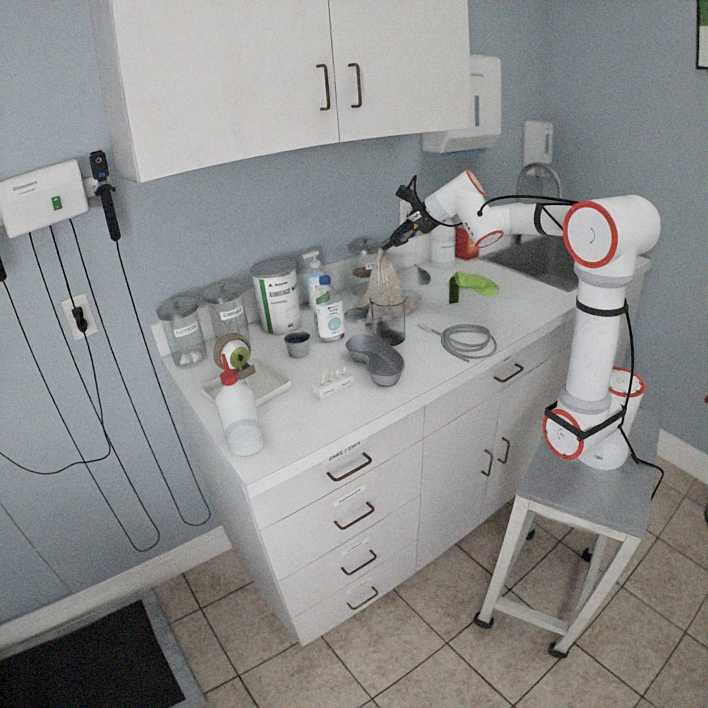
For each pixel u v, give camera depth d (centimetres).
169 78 71.0
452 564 159.1
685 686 100.2
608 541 156.5
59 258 95.3
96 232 101.0
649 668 109.6
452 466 128.5
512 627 133.9
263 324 129.0
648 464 97.5
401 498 119.3
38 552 121.5
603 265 69.1
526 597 142.8
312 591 114.5
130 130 71.6
